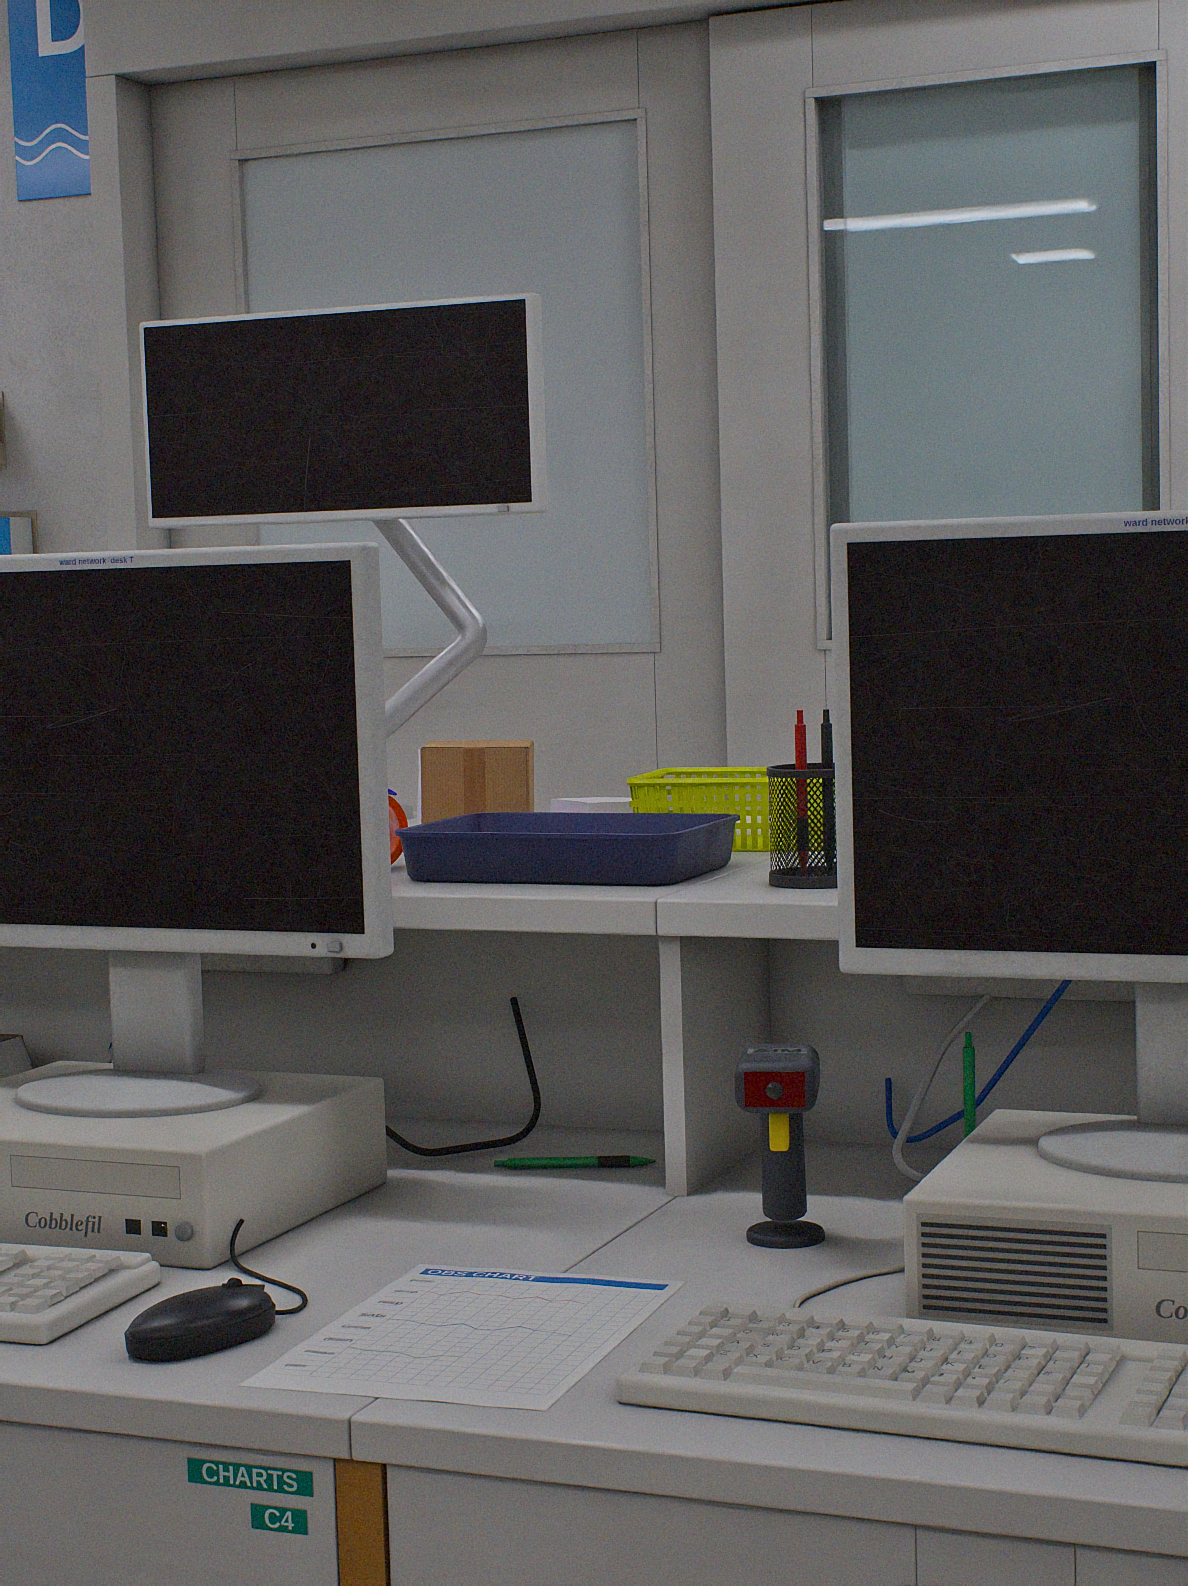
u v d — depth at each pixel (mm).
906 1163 2197
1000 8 3892
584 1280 1855
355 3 4228
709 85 4126
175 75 4434
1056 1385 1511
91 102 4433
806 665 4101
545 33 4183
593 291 4247
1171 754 1753
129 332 4454
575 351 4269
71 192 4631
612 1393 1599
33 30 4631
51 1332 1743
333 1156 2091
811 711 4105
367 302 4405
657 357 4200
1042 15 3870
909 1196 1705
